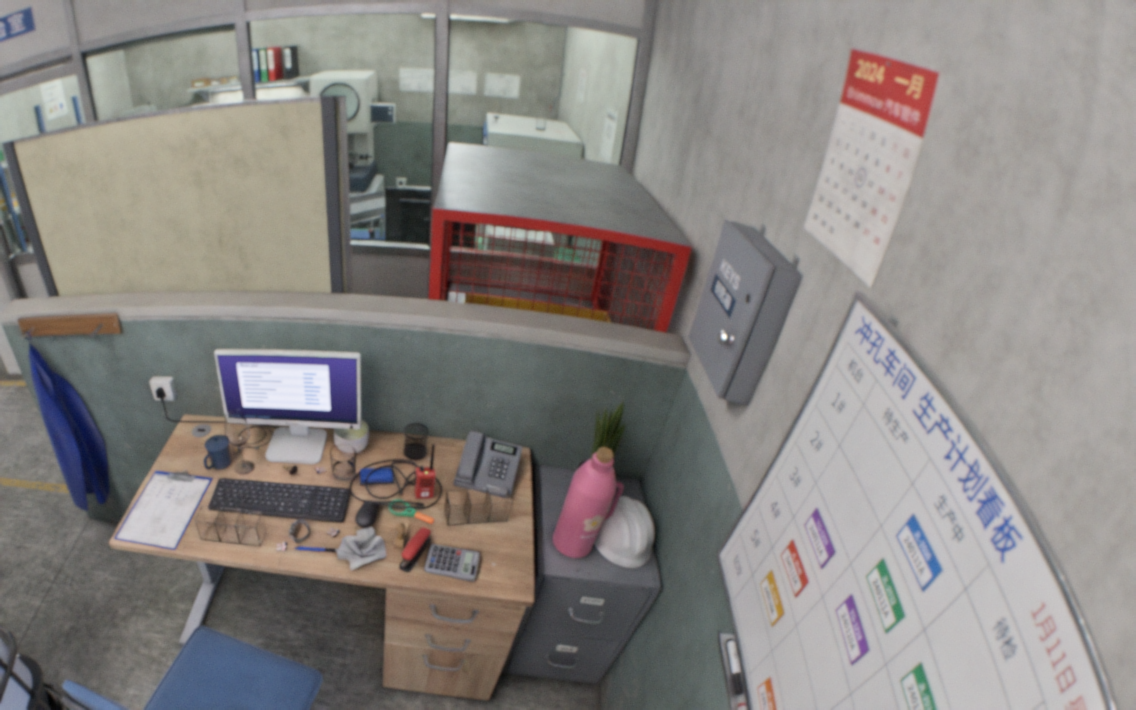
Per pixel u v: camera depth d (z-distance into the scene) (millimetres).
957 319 493
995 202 365
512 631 1716
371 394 1938
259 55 3888
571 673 2110
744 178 1122
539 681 2166
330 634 2348
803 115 799
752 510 1123
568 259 3043
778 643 949
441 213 1540
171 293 1864
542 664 2095
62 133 1468
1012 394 402
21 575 2588
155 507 1828
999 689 389
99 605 2466
